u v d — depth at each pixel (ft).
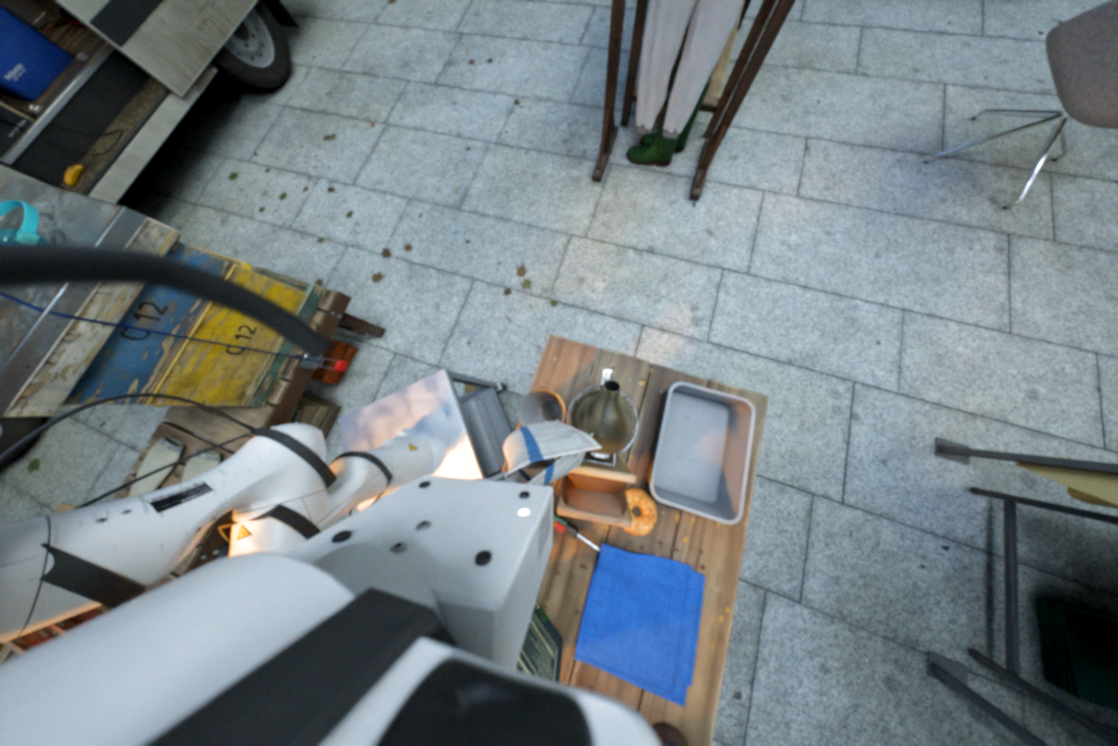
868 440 4.003
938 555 3.610
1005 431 3.868
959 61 5.414
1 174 4.323
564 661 1.669
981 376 4.063
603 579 1.734
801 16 6.099
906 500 3.786
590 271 5.089
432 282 5.361
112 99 5.373
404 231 5.722
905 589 3.560
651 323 4.739
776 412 4.210
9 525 0.837
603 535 1.810
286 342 3.588
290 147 6.659
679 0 3.082
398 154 6.260
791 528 3.837
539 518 0.404
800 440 4.087
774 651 3.536
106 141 5.299
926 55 5.523
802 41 5.917
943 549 3.620
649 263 5.013
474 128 6.227
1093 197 4.530
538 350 4.815
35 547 0.819
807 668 3.465
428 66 6.882
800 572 3.709
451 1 7.421
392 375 4.967
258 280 3.127
